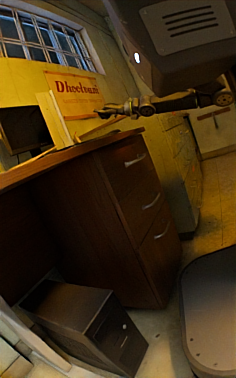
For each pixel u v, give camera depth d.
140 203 0.696
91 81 1.698
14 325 0.411
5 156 0.850
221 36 0.171
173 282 0.803
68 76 1.410
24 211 0.709
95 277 0.777
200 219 1.307
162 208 0.874
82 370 0.476
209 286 0.471
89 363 0.506
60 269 0.887
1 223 0.611
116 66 2.358
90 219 0.648
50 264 0.744
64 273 0.885
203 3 0.147
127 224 0.589
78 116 1.418
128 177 0.665
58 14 1.468
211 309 0.392
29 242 0.691
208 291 0.455
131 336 0.484
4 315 0.400
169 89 0.318
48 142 0.895
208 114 2.567
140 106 0.672
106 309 0.437
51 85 1.223
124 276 0.690
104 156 0.570
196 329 0.356
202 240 1.070
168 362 0.455
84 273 0.801
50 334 0.505
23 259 0.646
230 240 0.943
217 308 0.386
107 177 0.558
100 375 0.469
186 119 2.758
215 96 0.553
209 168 2.334
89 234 0.680
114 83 2.168
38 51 3.557
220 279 0.474
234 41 0.172
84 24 1.907
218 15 0.154
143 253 0.630
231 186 1.570
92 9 2.242
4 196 0.647
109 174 0.570
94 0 2.025
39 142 0.844
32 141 0.809
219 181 1.800
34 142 0.818
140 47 0.194
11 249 0.616
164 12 0.161
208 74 0.277
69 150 0.420
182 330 0.371
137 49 0.207
